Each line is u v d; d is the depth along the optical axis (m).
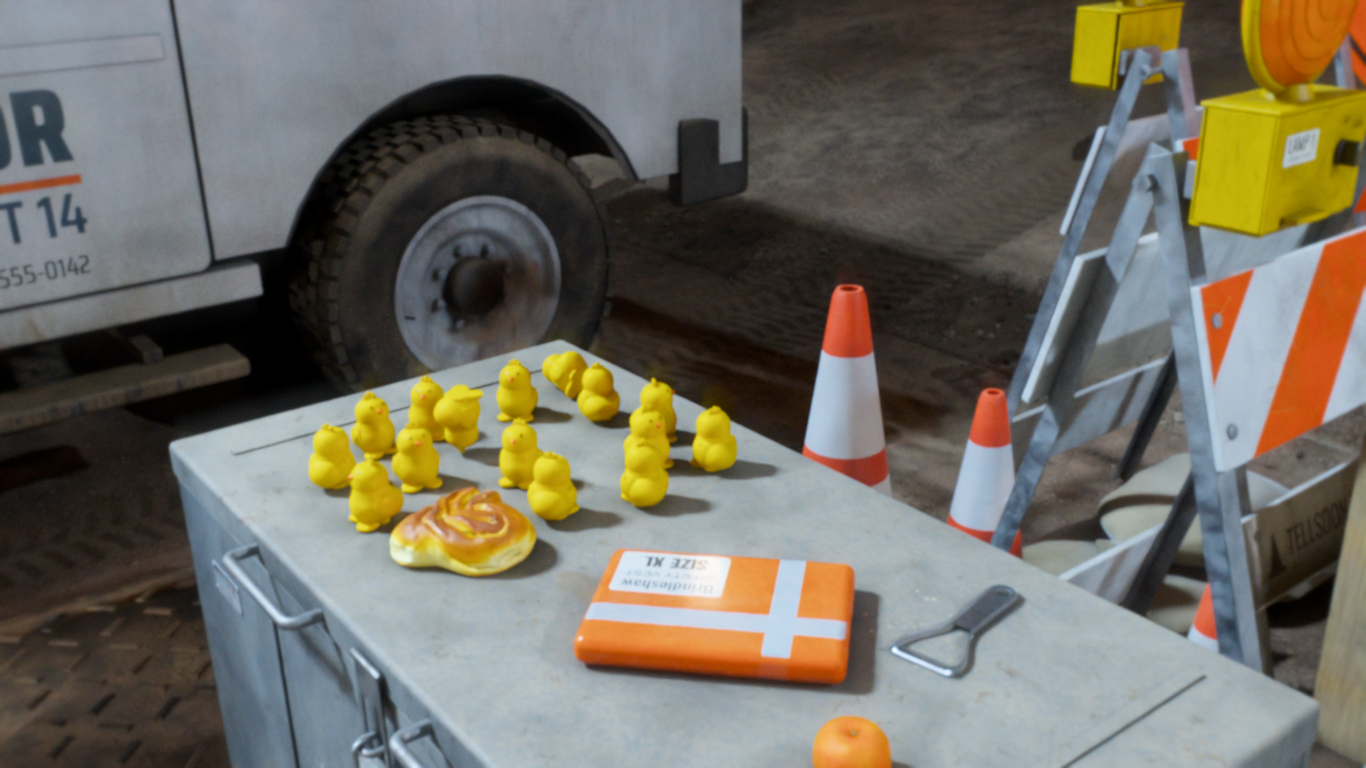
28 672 2.378
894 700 1.137
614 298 4.381
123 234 2.601
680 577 1.275
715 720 1.116
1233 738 1.079
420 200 2.985
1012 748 1.072
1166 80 2.057
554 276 3.297
